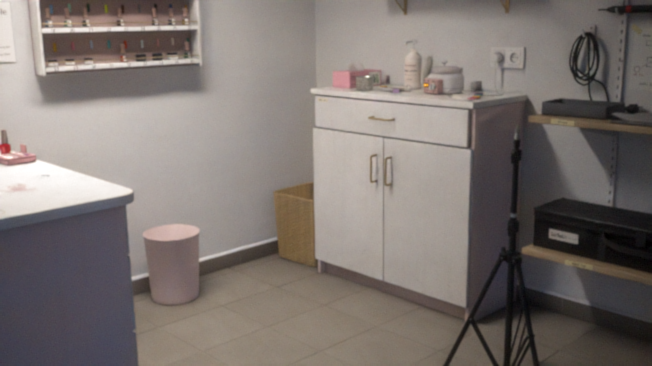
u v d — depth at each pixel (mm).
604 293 2724
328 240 3262
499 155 2749
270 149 3544
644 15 2452
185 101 3167
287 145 3617
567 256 2505
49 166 2050
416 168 2816
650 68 2461
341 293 3115
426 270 2864
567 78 2692
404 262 2944
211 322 2835
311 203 3361
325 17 3566
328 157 3172
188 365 2483
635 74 2501
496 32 2880
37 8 2593
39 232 1595
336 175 3154
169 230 3149
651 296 2594
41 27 2675
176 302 3006
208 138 3280
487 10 2894
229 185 3403
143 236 2986
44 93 2731
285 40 3506
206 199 3323
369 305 2979
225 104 3317
